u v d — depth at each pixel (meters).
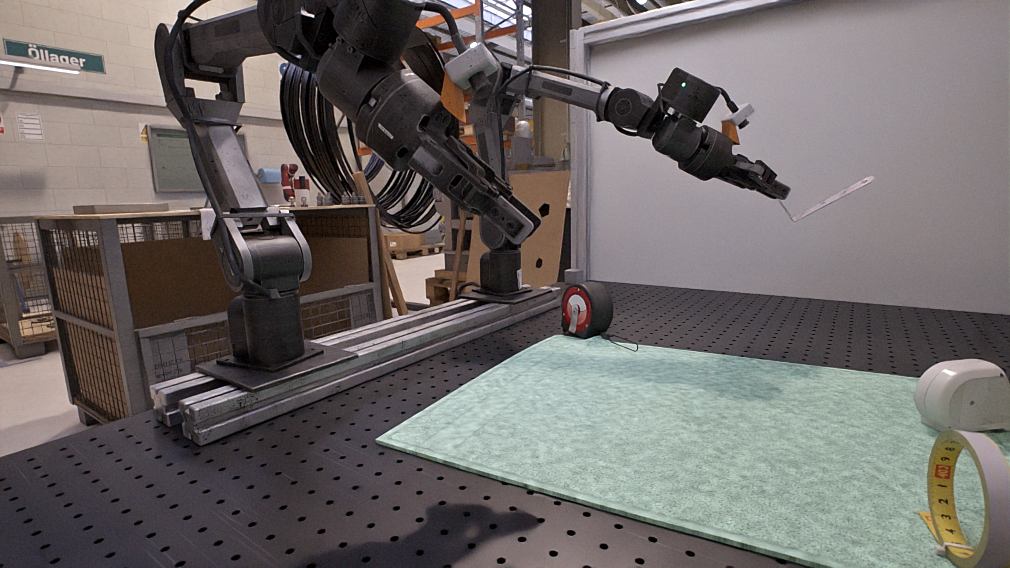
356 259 2.822
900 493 0.377
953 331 0.802
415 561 0.328
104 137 5.960
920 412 0.478
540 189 2.827
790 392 0.572
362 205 2.621
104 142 5.964
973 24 0.858
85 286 1.949
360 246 2.789
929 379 0.466
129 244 2.455
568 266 2.930
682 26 1.129
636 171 1.256
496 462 0.441
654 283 1.276
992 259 0.893
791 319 0.907
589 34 1.238
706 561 0.320
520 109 7.728
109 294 1.758
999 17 0.838
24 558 0.337
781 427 0.489
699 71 1.132
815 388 0.581
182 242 2.655
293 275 0.594
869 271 1.006
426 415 0.540
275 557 0.335
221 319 2.037
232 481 0.429
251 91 7.386
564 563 0.323
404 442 0.482
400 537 0.352
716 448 0.453
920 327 0.831
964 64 0.873
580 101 0.819
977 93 0.870
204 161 0.605
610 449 0.457
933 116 0.909
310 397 0.588
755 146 1.090
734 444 0.459
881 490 0.381
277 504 0.394
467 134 7.055
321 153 3.414
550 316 0.982
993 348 0.713
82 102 5.757
